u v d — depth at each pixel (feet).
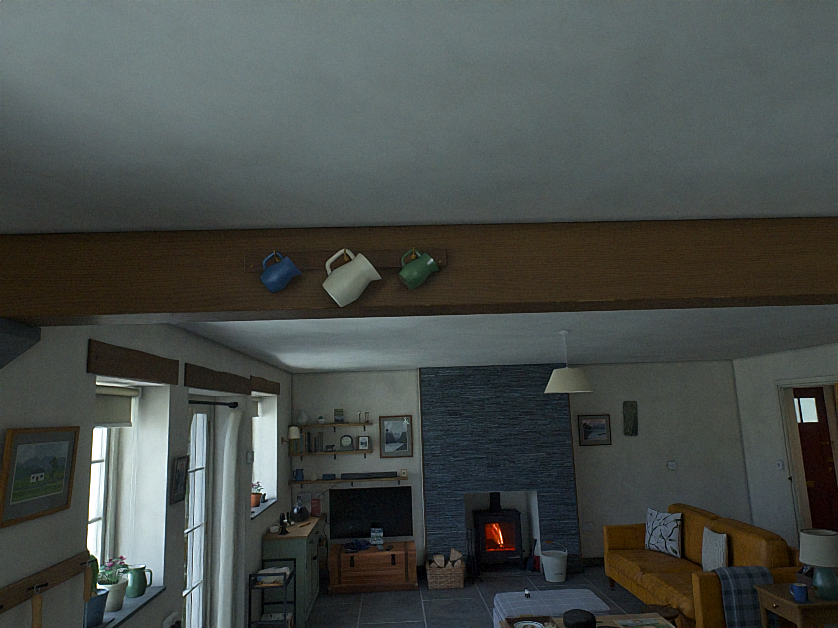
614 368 23.722
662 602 15.623
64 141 3.631
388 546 20.869
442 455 22.102
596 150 4.025
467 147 3.912
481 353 17.939
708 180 4.638
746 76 3.172
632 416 23.361
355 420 22.989
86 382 7.552
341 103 3.305
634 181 4.606
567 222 5.535
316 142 3.765
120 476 10.110
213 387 12.788
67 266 5.281
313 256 5.334
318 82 3.089
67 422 7.082
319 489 22.494
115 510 10.000
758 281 5.498
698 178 4.589
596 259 5.476
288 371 22.292
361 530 22.052
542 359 20.893
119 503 10.034
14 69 2.881
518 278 5.417
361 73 3.021
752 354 21.965
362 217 5.224
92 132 3.532
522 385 22.673
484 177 4.424
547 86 3.204
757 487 22.521
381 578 20.206
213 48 2.775
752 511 22.877
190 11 2.518
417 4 2.525
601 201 5.029
